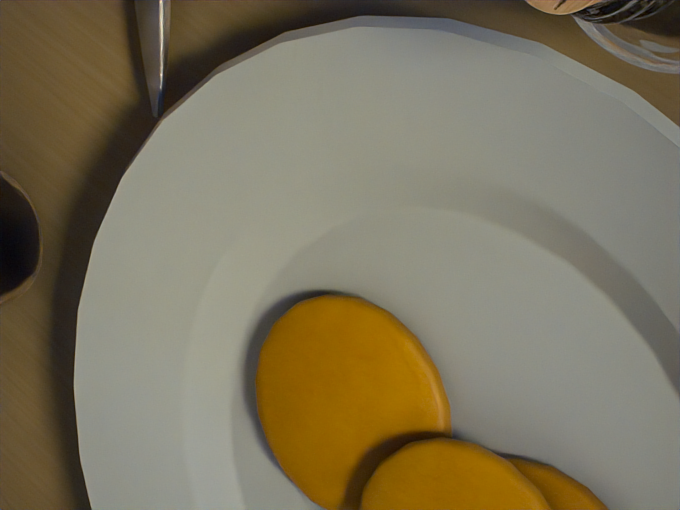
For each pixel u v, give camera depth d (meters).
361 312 0.320
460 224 0.306
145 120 0.362
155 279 0.351
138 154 0.338
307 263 0.334
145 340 0.358
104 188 0.376
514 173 0.287
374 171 0.310
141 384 0.363
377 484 0.317
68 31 0.371
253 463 0.358
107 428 0.370
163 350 0.357
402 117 0.298
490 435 0.314
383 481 0.316
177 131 0.330
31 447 0.419
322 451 0.334
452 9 0.303
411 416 0.316
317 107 0.309
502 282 0.303
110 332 0.361
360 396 0.323
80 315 0.363
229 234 0.337
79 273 0.390
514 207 0.293
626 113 0.263
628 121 0.263
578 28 0.287
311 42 0.301
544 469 0.302
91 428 0.371
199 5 0.343
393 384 0.317
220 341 0.352
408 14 0.309
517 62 0.274
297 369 0.333
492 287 0.305
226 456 0.362
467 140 0.291
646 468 0.293
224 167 0.329
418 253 0.314
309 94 0.308
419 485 0.309
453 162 0.296
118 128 0.369
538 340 0.301
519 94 0.277
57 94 0.379
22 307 0.407
